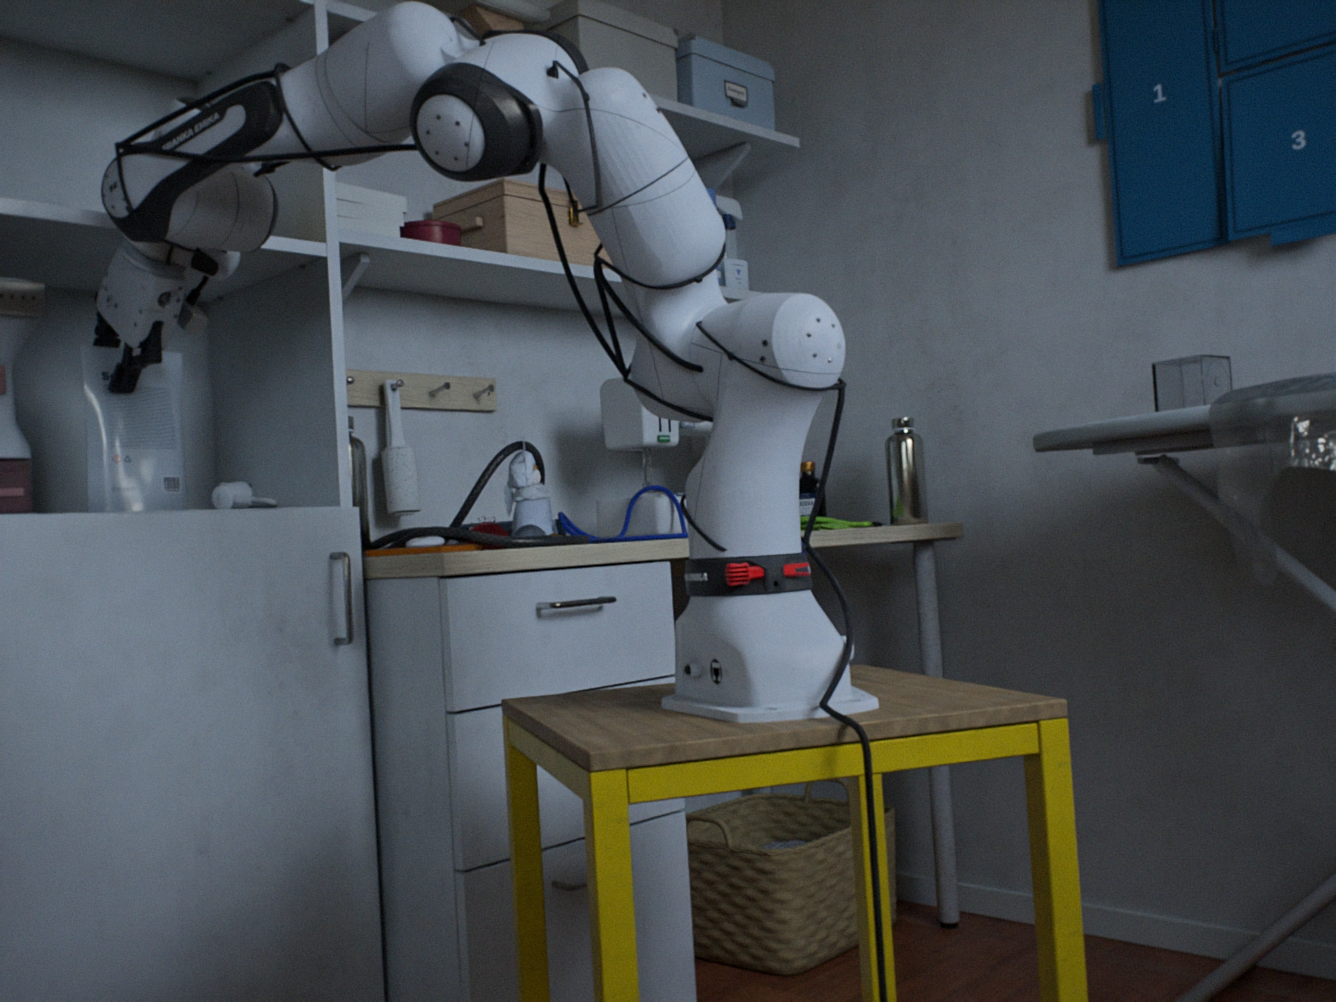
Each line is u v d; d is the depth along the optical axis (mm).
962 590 2464
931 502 2510
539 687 1653
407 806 1626
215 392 1905
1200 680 2145
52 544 1384
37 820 1354
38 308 1477
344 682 1629
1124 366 2229
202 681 1494
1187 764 2163
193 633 1490
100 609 1416
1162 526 2186
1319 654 2013
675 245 1153
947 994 2038
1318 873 2020
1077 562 2297
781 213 2763
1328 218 1958
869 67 2595
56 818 1368
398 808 1640
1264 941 1789
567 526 2089
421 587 1595
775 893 2163
